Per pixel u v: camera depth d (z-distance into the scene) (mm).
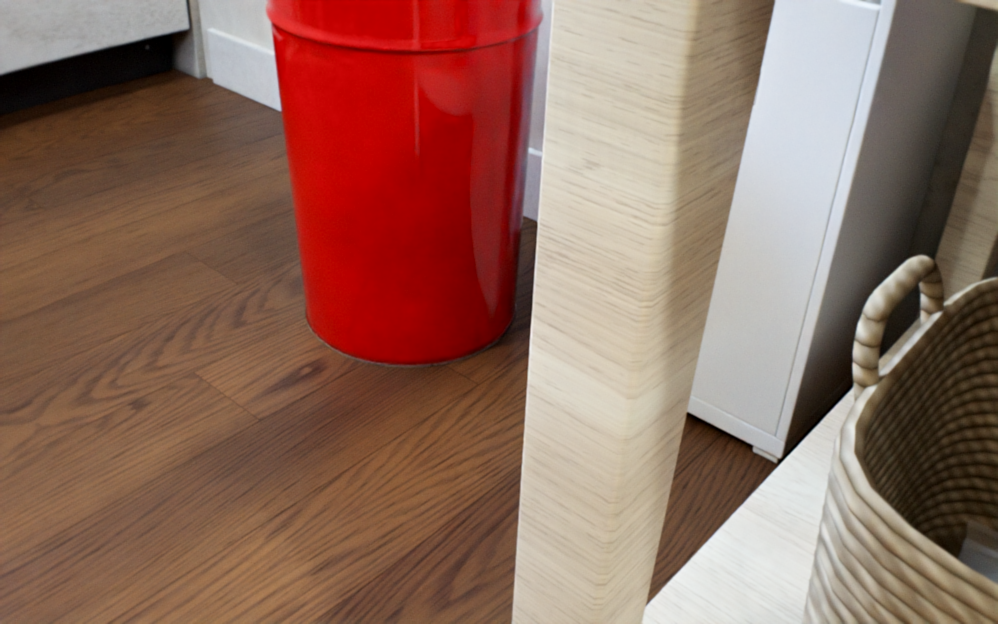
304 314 1207
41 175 1518
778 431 979
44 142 1630
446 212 1017
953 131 1011
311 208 1050
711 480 977
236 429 1012
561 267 380
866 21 761
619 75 326
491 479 963
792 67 818
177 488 933
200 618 802
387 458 983
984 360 627
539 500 450
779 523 720
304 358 1127
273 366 1110
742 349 969
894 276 523
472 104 962
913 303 1102
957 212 945
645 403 395
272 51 1753
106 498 916
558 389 410
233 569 849
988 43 953
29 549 854
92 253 1314
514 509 929
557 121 352
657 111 322
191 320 1184
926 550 402
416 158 973
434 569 860
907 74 829
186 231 1380
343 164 987
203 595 823
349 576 849
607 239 358
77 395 1048
